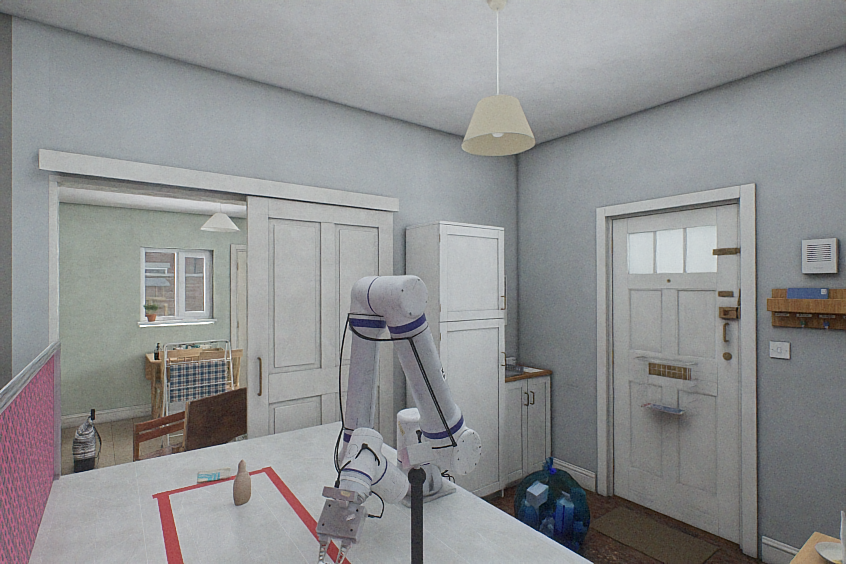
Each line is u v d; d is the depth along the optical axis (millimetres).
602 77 2481
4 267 1878
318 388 2660
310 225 2647
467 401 2940
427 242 2896
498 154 1945
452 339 2865
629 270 3082
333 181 2793
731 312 2548
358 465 1249
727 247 2586
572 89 2632
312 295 2645
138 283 5134
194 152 2318
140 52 2177
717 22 1966
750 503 2451
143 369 5159
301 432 2395
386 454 2077
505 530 1428
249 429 2418
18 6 1837
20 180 1910
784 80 2344
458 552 1311
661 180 2855
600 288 3182
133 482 1789
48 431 1664
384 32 2034
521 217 3797
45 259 1958
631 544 2560
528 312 3736
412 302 1359
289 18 1925
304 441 2255
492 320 3076
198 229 5516
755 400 2433
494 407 3093
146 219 5185
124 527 1454
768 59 2290
